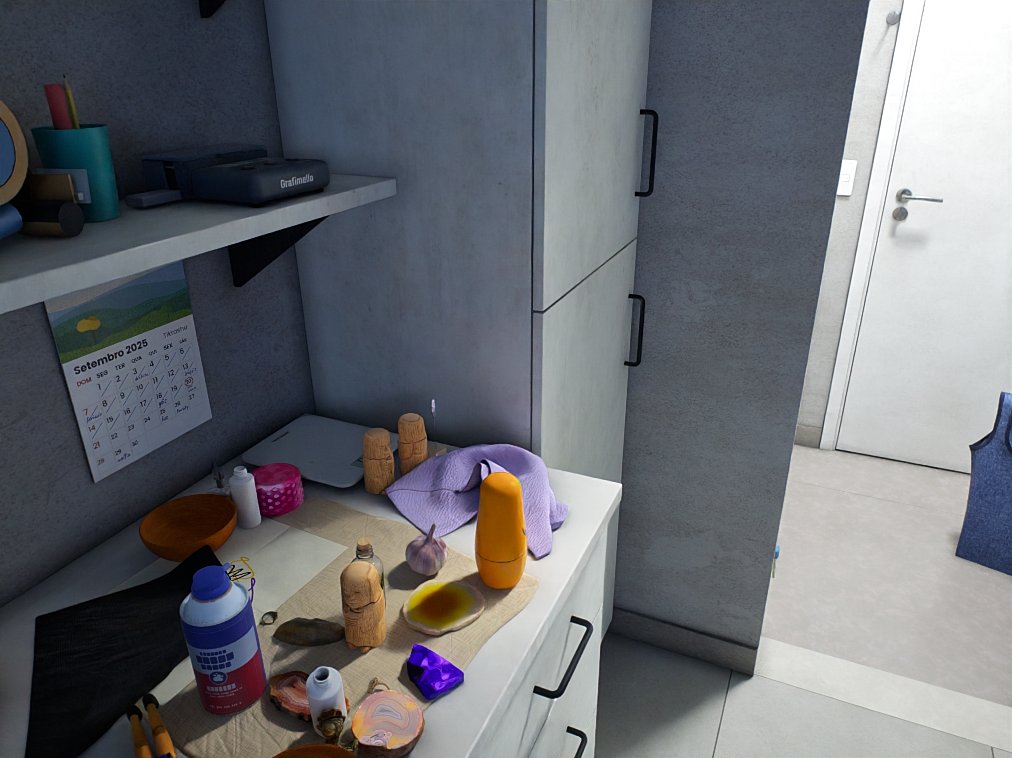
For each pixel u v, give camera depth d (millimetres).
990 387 2687
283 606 885
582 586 1086
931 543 2442
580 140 1146
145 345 1016
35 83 829
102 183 807
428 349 1232
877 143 2539
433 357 1234
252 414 1243
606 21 1167
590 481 1140
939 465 2866
